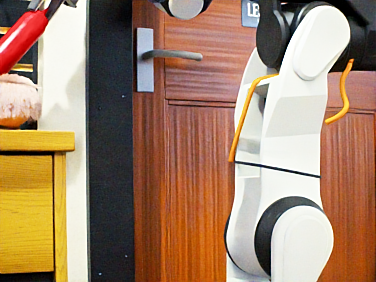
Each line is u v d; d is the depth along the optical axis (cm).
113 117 149.9
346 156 194.6
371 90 199.2
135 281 160.6
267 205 109.6
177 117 169.6
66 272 99.2
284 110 109.6
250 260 111.1
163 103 166.7
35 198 97.6
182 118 170.3
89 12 148.5
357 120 197.4
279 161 110.9
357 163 196.5
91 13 148.7
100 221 147.1
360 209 196.2
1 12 139.6
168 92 167.5
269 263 107.2
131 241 150.2
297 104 110.1
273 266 105.5
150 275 162.5
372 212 198.4
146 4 166.0
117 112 150.4
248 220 111.5
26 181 97.2
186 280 168.3
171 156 168.3
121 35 151.8
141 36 164.2
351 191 194.8
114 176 149.2
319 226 107.3
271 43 116.4
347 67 118.6
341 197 192.9
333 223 191.1
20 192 96.6
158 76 166.5
